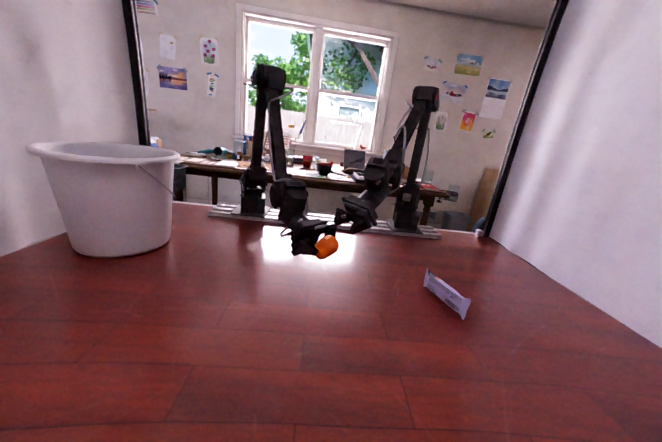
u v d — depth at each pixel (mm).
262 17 2805
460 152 3353
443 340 591
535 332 661
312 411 407
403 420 412
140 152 864
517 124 1176
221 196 3320
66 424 361
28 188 734
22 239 729
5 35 666
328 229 735
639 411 498
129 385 412
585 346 639
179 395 405
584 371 564
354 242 1052
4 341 466
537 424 439
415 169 1122
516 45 3023
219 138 3111
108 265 696
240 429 372
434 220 3601
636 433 457
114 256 721
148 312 557
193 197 3300
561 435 430
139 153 864
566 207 947
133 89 1047
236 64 2881
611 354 628
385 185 726
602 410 485
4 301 548
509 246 1188
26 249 725
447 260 1002
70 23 801
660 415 498
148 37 2769
